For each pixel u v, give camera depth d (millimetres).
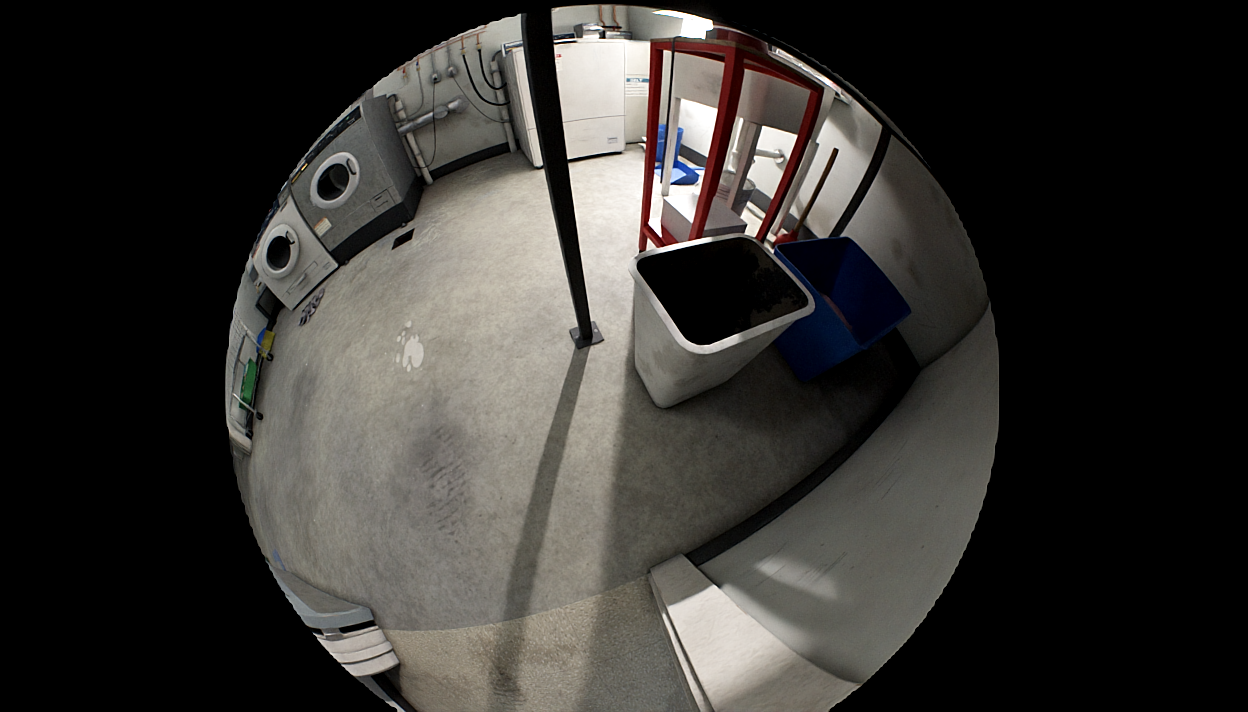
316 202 599
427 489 597
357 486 585
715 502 583
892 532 175
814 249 654
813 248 647
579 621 474
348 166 582
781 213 914
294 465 586
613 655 435
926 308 512
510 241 1000
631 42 693
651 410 683
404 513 565
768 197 1031
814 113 258
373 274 1002
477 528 562
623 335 781
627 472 619
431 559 520
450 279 919
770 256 429
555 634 458
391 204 1027
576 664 423
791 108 397
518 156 1517
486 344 779
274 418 669
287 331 931
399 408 693
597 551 545
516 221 1069
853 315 775
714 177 429
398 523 552
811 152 587
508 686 376
